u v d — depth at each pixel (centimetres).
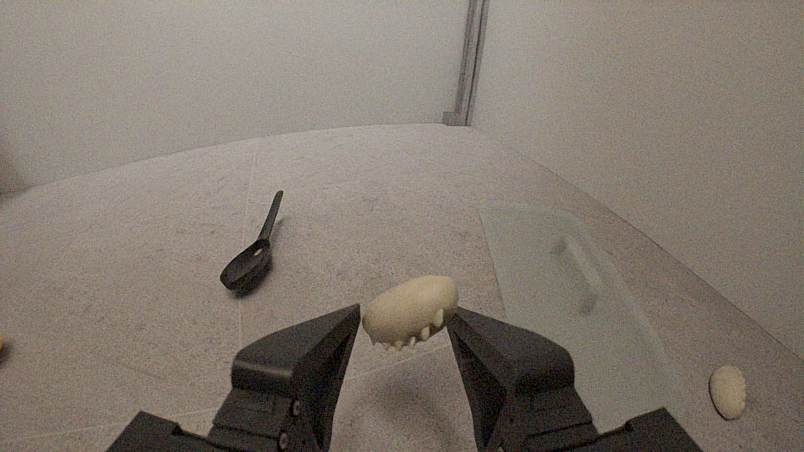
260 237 27.0
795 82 14.1
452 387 17.7
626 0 28.8
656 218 34.8
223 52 44.3
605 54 35.9
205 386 15.1
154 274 22.4
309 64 54.2
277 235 30.0
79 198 32.5
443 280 11.1
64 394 10.9
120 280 20.8
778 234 18.4
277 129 59.9
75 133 36.0
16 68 23.9
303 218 33.1
